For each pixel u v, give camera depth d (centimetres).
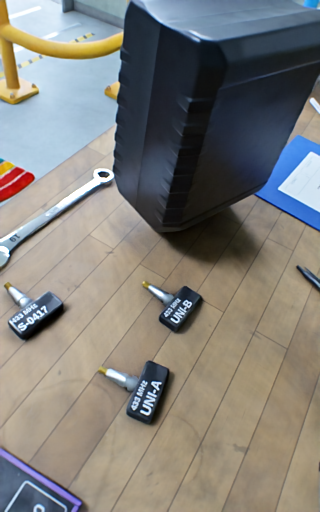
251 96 34.7
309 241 56.5
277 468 36.3
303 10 37.5
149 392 37.8
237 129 37.1
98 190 57.4
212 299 47.6
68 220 52.7
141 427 37.0
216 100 31.7
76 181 58.0
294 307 48.5
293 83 37.8
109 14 311.7
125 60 36.5
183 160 36.6
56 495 32.1
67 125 218.4
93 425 36.6
